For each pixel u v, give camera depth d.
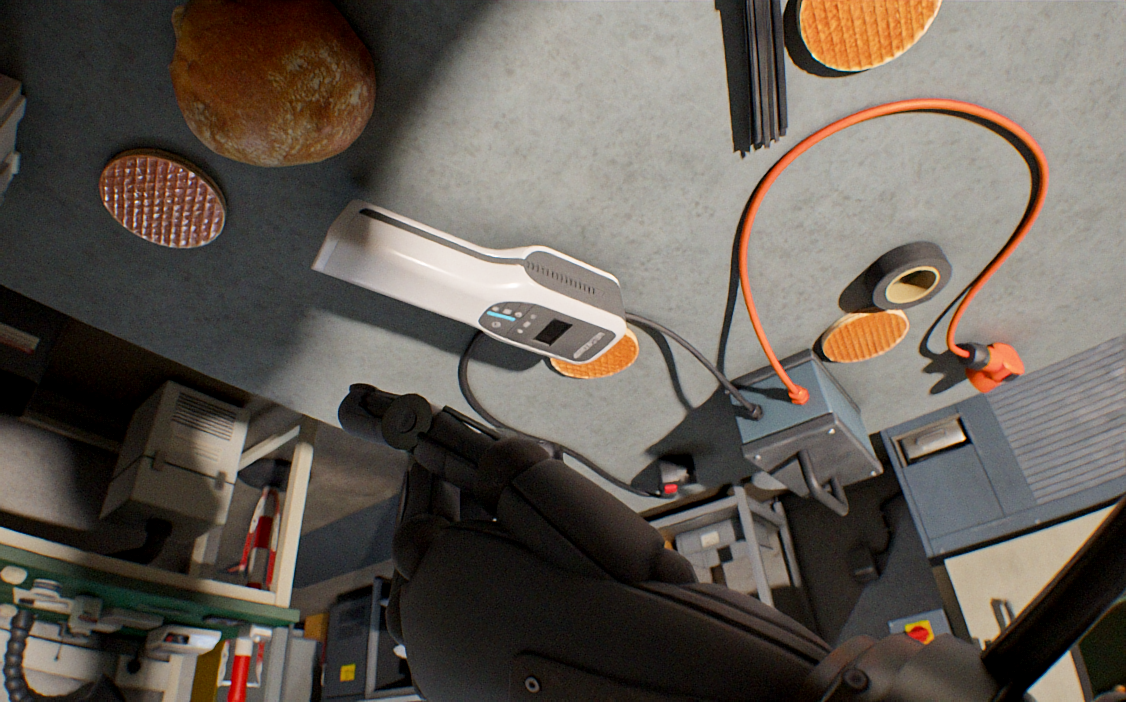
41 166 0.343
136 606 1.368
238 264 0.430
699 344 0.552
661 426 0.683
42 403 1.873
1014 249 0.469
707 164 0.385
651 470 0.784
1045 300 0.531
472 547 0.114
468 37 0.307
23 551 1.104
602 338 0.438
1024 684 0.072
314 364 0.539
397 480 2.650
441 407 0.147
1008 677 0.073
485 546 0.114
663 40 0.315
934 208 0.427
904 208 0.426
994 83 0.341
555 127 0.356
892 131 0.370
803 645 0.094
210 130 0.279
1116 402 1.486
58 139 0.329
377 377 0.562
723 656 0.092
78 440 1.924
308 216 0.398
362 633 3.824
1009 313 0.545
